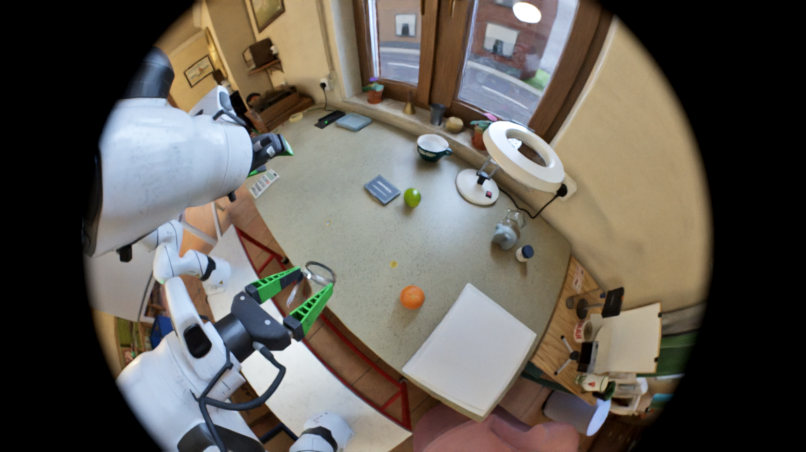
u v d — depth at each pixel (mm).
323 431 287
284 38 506
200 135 55
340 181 630
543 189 194
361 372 971
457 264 502
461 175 615
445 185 618
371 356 1020
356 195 601
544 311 430
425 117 699
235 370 86
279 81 1031
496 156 213
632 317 266
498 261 503
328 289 235
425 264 503
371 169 651
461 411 326
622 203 248
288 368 453
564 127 308
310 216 570
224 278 550
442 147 645
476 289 454
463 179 604
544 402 738
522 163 192
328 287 238
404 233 542
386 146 710
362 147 711
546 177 185
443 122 684
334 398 421
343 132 771
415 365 378
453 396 336
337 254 515
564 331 416
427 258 510
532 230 547
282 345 143
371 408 411
